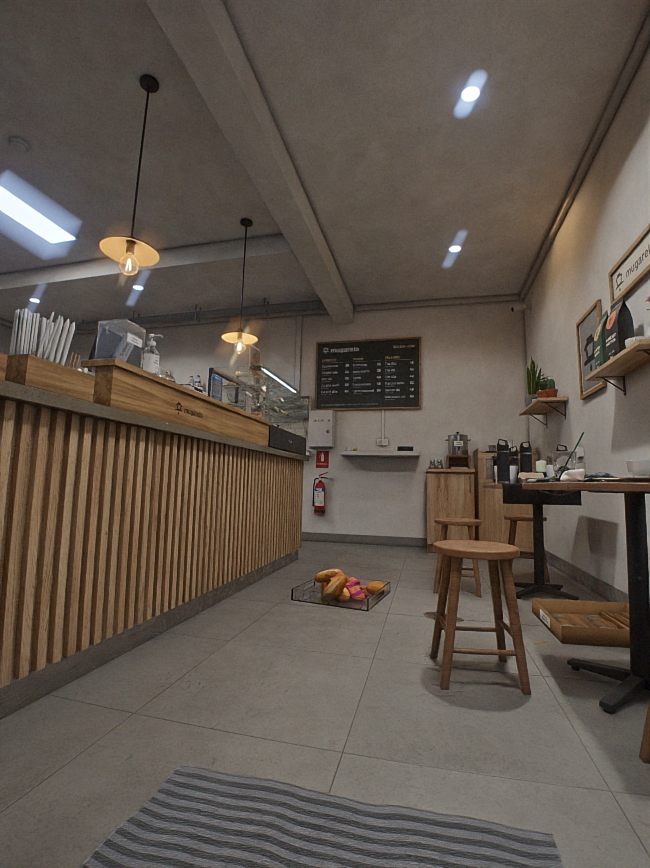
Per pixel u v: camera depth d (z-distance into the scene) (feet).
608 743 3.435
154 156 9.020
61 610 4.123
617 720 3.791
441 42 6.455
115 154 8.955
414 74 7.024
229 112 7.075
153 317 17.315
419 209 10.662
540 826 2.556
